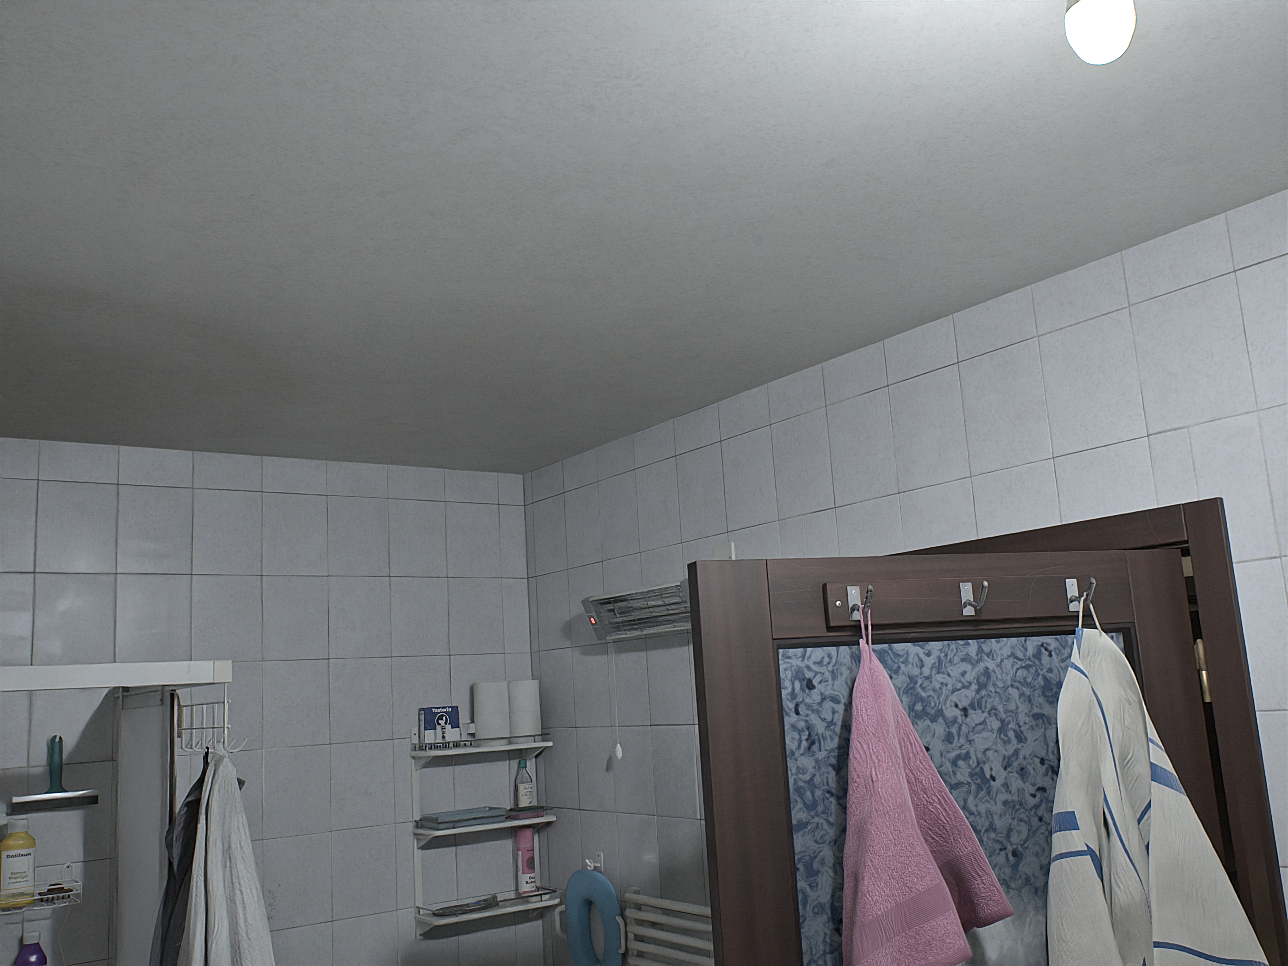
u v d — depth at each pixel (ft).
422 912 11.402
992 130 5.466
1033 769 6.214
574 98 4.944
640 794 10.888
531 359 8.679
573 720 11.900
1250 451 6.438
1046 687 6.335
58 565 10.088
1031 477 7.586
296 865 10.803
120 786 9.851
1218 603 6.481
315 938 10.785
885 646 6.090
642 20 4.402
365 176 5.548
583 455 12.030
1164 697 6.480
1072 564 6.467
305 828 10.913
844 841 5.816
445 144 5.280
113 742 10.088
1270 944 6.153
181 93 4.717
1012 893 6.038
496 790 12.136
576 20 4.376
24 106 4.744
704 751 5.690
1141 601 6.557
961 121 5.359
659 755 10.684
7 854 9.260
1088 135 5.578
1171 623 6.590
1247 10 4.584
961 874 5.716
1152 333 6.951
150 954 7.963
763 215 6.290
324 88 4.745
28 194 5.522
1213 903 5.683
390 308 7.392
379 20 4.301
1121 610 6.506
